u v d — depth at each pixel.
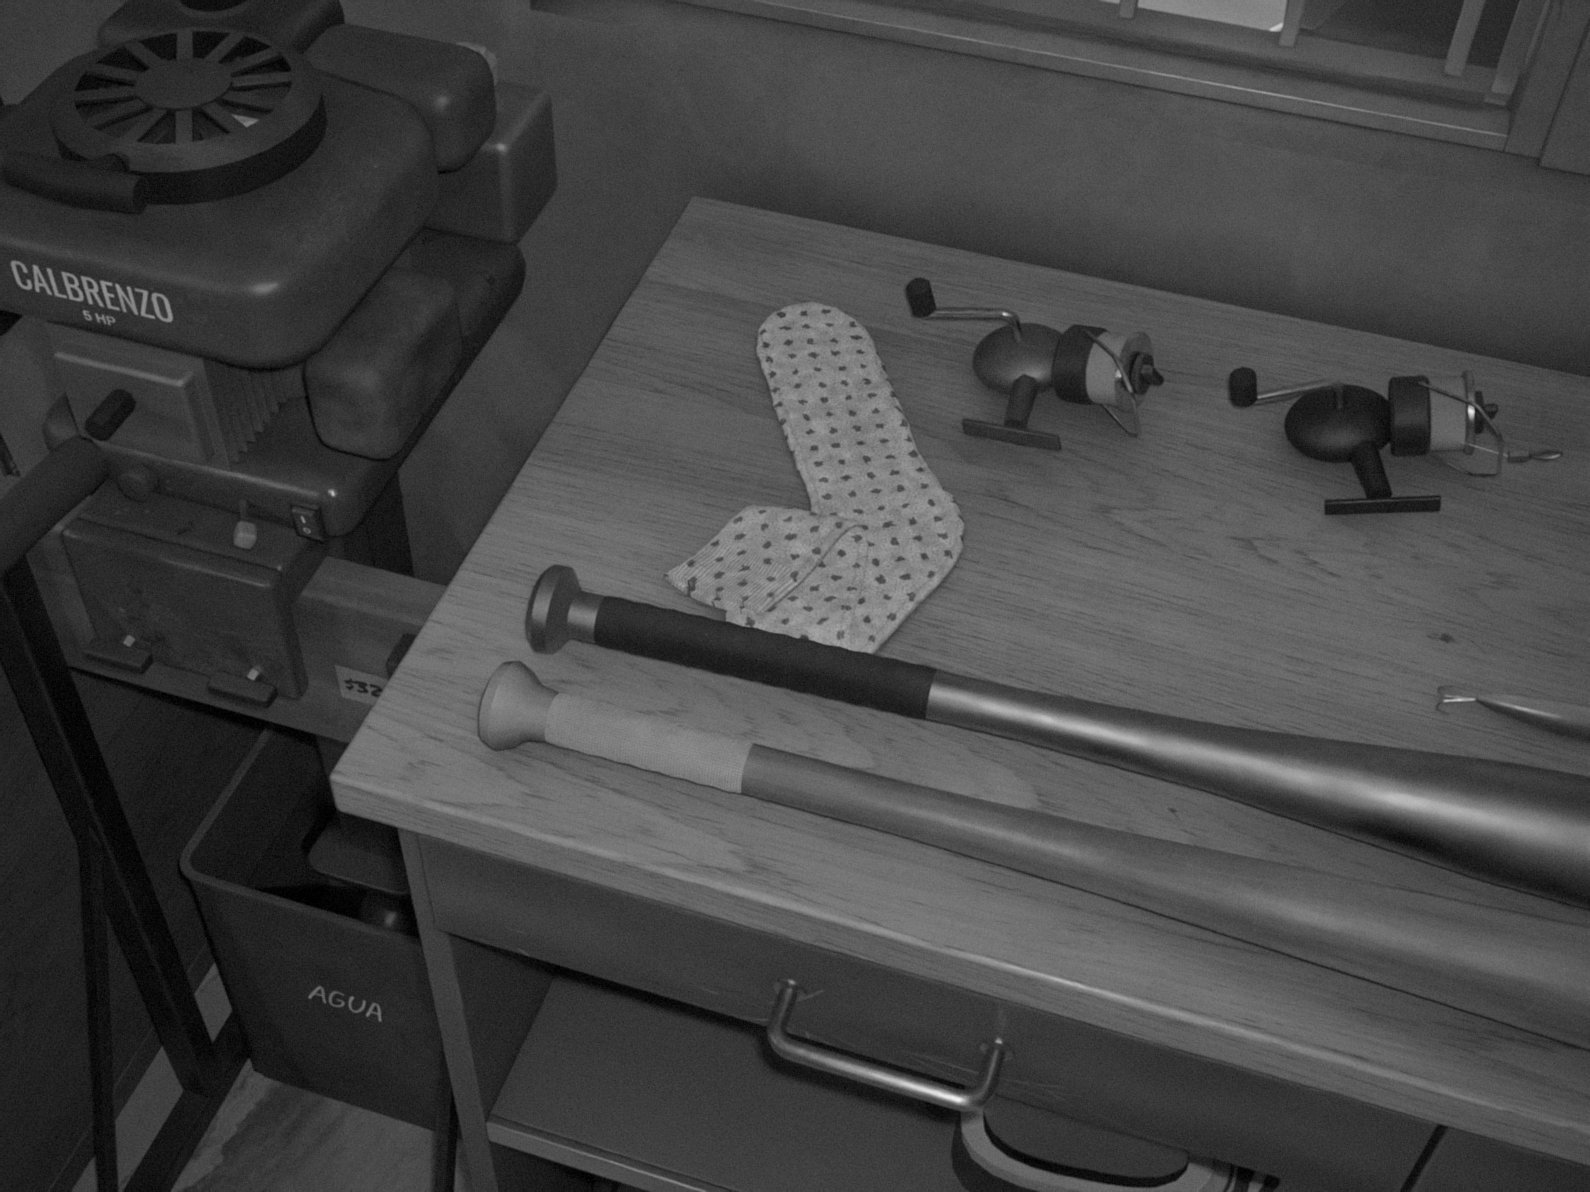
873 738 0.979
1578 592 1.064
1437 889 0.919
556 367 1.530
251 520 1.169
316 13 1.197
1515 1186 0.884
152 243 0.994
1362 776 0.900
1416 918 0.846
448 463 1.654
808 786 0.912
